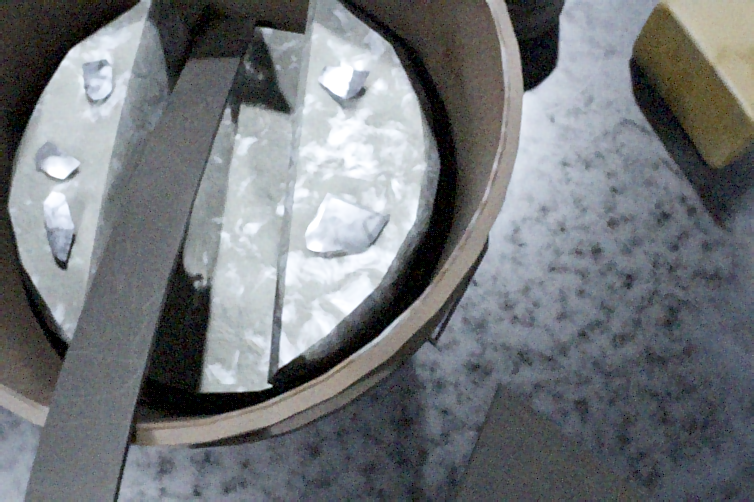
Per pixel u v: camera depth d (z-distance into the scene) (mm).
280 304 394
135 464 626
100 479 250
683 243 682
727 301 663
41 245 408
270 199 489
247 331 462
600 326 659
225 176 495
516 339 657
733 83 600
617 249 682
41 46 446
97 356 294
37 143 424
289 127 505
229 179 494
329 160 420
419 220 407
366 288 397
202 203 489
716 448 619
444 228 489
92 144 428
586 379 644
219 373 454
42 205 416
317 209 410
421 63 476
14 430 635
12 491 616
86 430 266
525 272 676
